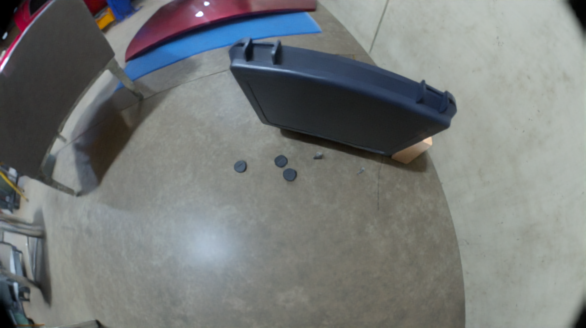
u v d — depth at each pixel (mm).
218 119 636
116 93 731
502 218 289
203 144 599
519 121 207
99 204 498
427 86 216
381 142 405
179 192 536
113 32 1291
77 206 481
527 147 196
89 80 368
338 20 949
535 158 173
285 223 513
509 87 209
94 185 526
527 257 173
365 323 401
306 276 460
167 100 680
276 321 408
